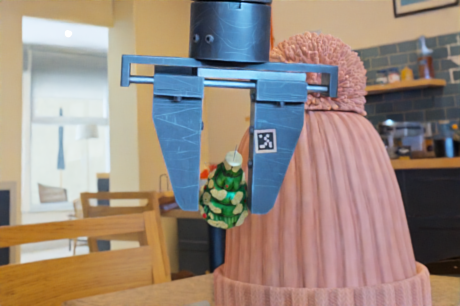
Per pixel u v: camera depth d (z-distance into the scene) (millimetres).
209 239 3173
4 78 5032
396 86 4812
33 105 9652
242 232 626
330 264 578
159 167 5896
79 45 9927
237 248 632
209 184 480
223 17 465
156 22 6158
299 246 590
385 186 622
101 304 879
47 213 9500
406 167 4133
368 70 5225
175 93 471
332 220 589
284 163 476
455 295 842
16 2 5209
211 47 467
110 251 1239
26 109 9551
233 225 484
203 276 1062
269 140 476
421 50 4801
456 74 4732
